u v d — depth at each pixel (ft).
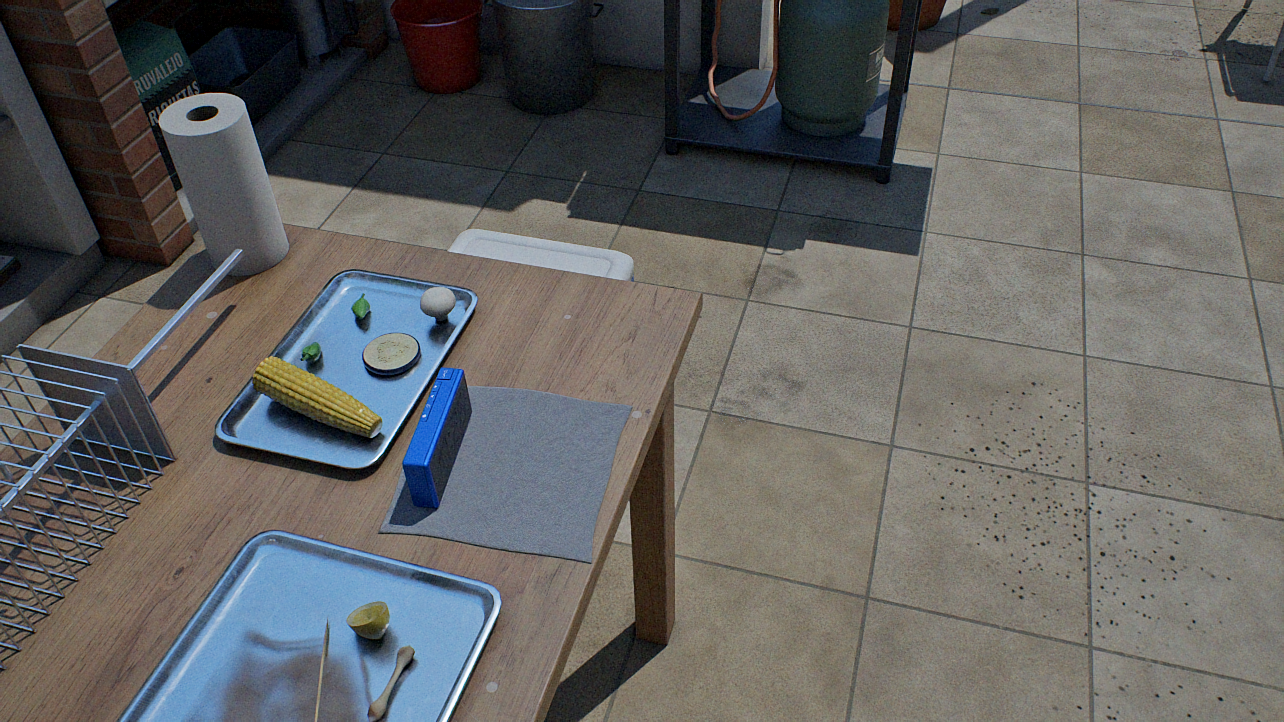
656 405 4.288
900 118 10.304
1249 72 11.217
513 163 10.225
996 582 6.585
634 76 11.443
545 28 10.176
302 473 4.055
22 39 7.841
